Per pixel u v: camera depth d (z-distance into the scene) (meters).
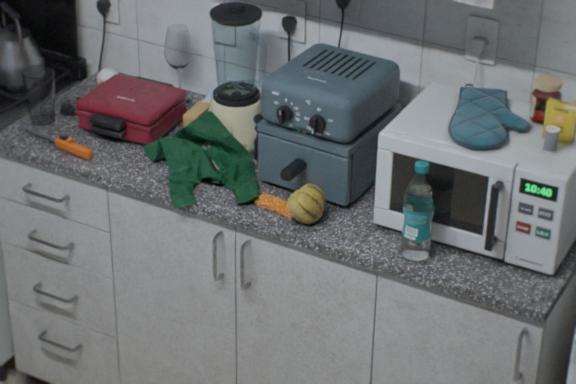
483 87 3.194
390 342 3.017
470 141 2.830
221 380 3.373
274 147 3.123
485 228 2.881
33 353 3.726
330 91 2.992
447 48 3.195
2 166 3.425
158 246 3.264
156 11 3.609
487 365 2.902
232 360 3.317
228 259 3.160
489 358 2.890
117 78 3.528
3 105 3.644
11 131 3.438
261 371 3.281
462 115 2.932
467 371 2.939
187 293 3.289
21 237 3.519
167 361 3.447
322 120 2.995
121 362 3.545
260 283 3.142
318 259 3.013
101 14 3.703
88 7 3.730
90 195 3.305
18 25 3.588
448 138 2.888
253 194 3.144
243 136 3.311
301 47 3.416
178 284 3.290
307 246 2.993
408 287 2.914
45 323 3.636
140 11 3.639
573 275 2.909
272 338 3.207
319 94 2.992
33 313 3.643
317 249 2.981
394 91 3.153
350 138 3.010
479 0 2.758
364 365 3.092
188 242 3.203
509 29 3.087
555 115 2.855
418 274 2.866
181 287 3.290
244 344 3.268
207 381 3.402
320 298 3.065
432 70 3.245
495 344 2.863
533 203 2.791
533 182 2.766
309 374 3.199
